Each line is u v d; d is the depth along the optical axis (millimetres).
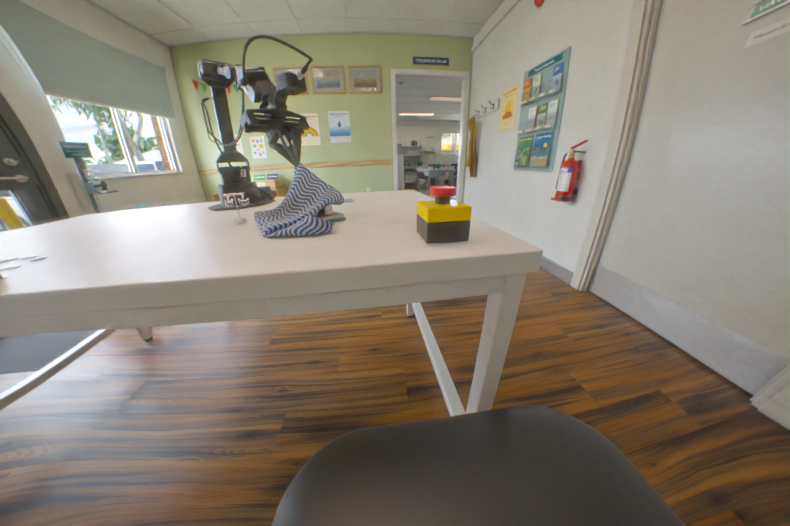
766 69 602
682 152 871
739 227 705
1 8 1103
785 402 582
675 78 845
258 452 639
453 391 624
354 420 743
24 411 688
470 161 2926
